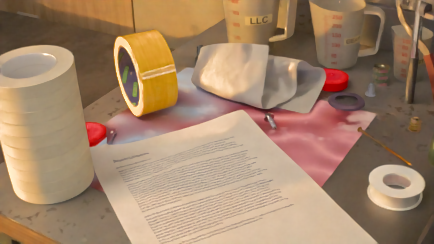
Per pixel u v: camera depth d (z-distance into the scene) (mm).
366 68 924
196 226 629
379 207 647
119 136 780
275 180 691
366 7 962
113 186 691
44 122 617
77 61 1080
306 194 668
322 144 751
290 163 717
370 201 656
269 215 641
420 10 755
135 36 779
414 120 764
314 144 752
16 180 662
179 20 1191
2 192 688
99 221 642
